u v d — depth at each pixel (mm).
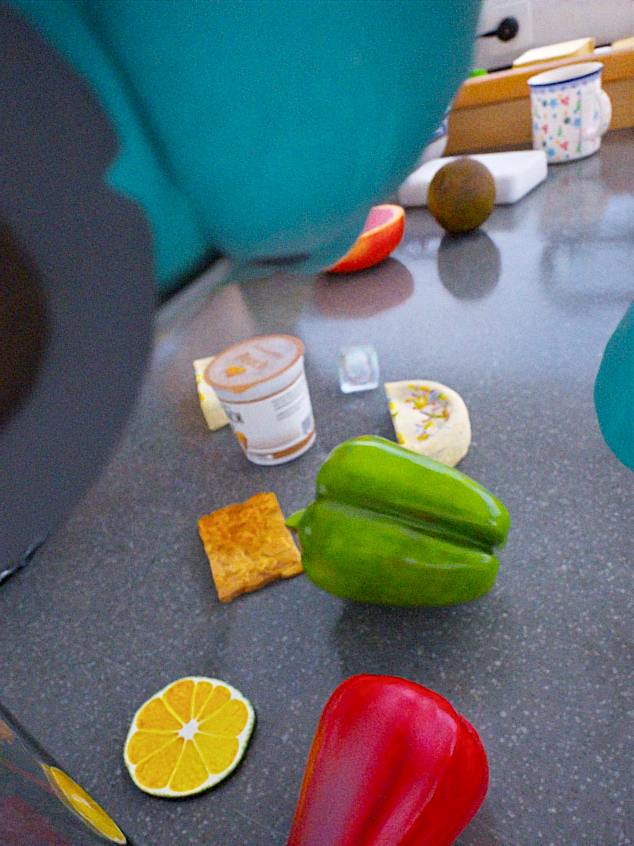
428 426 390
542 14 1111
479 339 495
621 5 1050
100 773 282
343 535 262
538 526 328
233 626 331
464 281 587
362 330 563
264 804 251
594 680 255
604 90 826
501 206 721
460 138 953
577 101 741
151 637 340
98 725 304
